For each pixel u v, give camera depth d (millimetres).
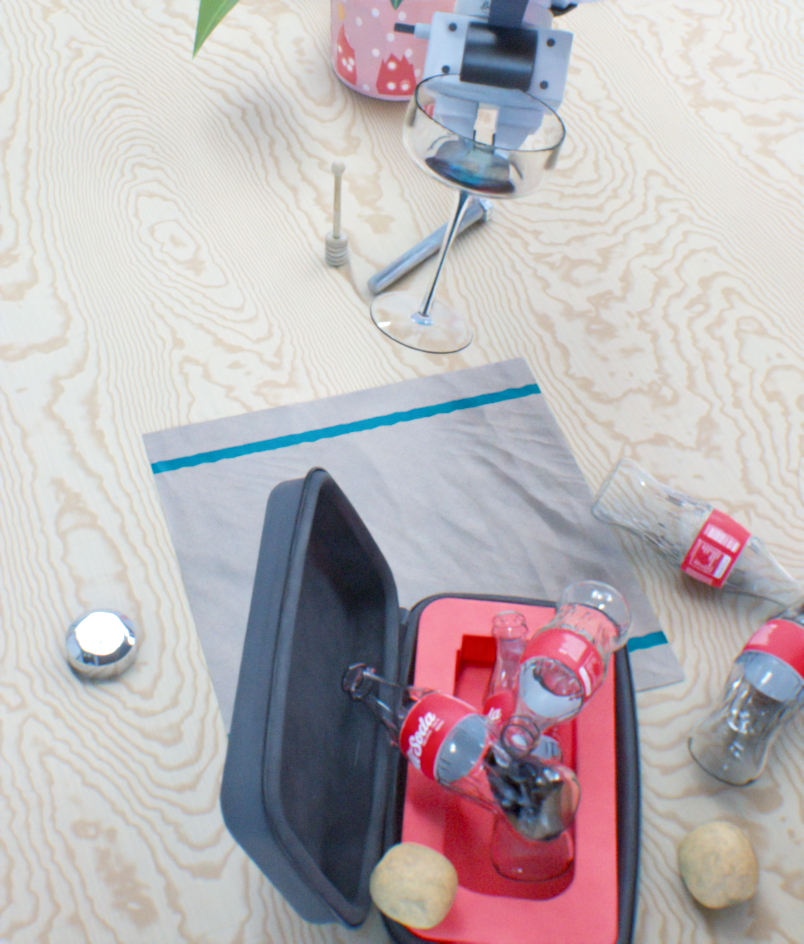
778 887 1124
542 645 1113
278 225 1574
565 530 1326
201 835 1150
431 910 1040
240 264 1537
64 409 1417
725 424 1403
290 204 1594
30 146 1654
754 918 1109
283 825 984
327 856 1101
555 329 1479
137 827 1154
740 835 1107
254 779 992
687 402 1420
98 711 1217
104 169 1630
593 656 1116
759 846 1144
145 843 1146
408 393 1427
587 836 1106
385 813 1123
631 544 1318
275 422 1405
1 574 1300
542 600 1242
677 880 1127
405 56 1658
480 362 1452
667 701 1221
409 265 1520
